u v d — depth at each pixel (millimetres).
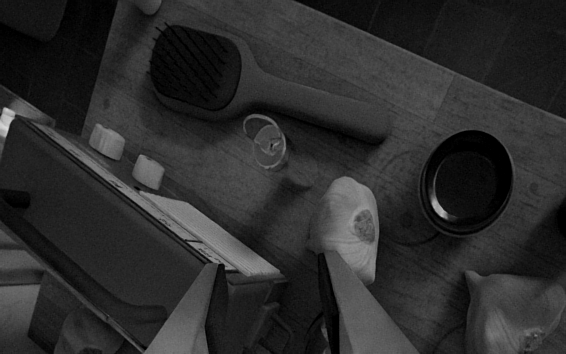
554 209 303
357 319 92
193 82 374
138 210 293
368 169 346
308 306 375
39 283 637
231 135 386
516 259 314
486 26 1007
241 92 363
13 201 310
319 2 1139
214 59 365
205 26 373
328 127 345
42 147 316
